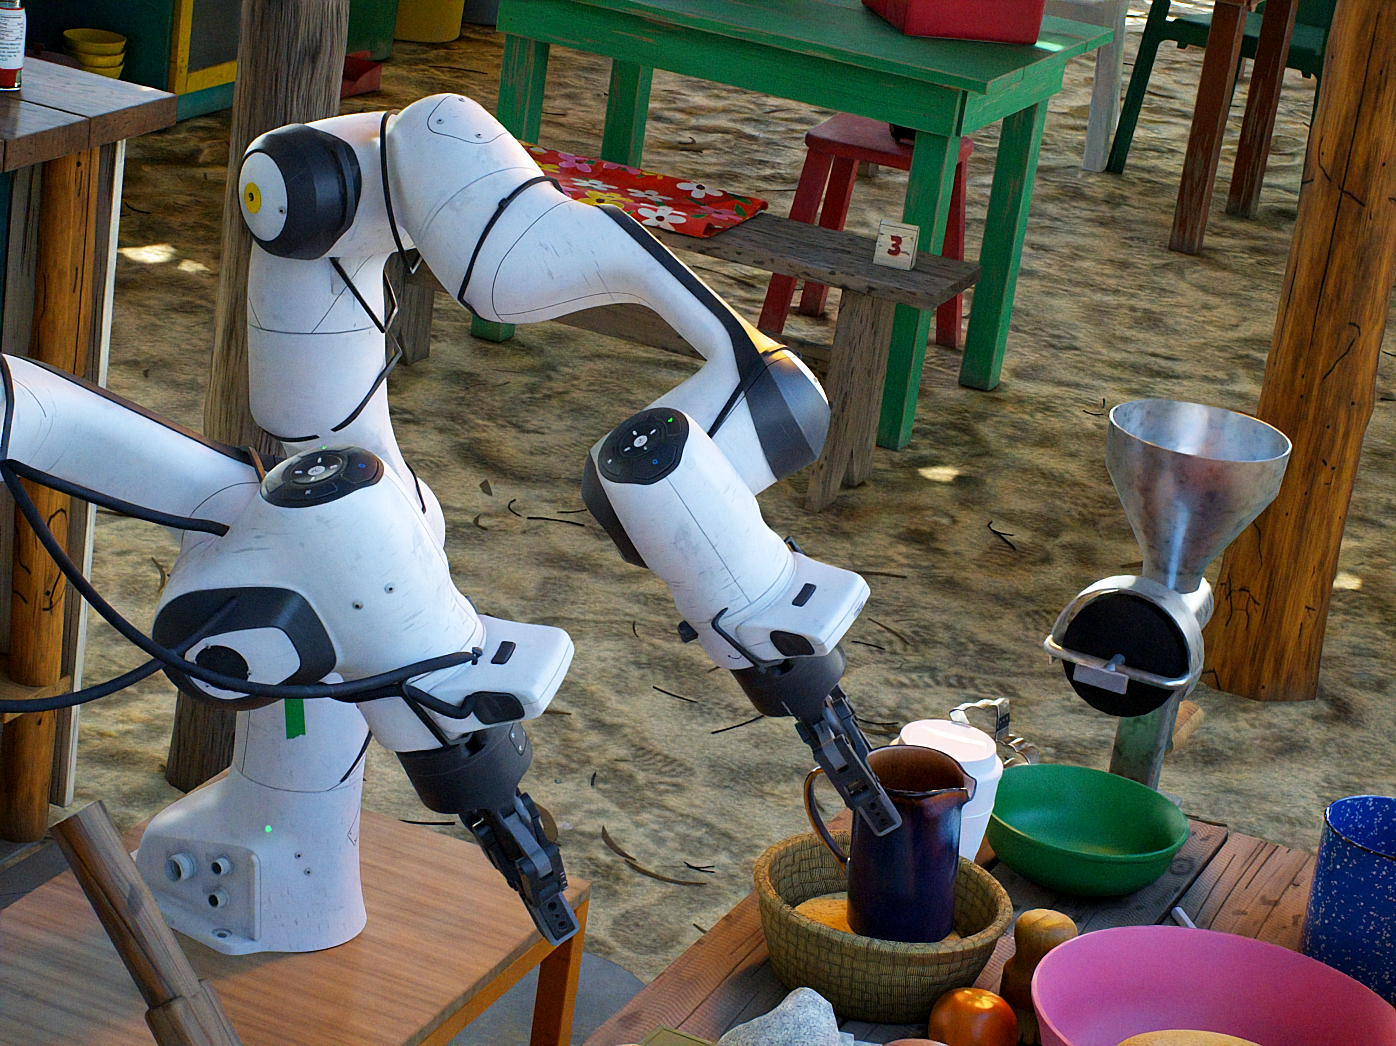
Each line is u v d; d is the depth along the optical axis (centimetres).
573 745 476.8
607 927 423.9
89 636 490.2
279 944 274.7
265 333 261.7
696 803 462.9
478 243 239.2
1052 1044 224.5
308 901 275.0
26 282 408.4
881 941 235.2
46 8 778.4
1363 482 647.6
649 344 603.7
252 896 273.1
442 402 614.9
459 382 627.8
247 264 417.6
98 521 533.6
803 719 230.9
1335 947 253.6
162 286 661.3
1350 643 560.4
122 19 770.4
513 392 626.1
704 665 511.2
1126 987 239.7
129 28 770.2
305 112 411.4
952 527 587.9
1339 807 258.4
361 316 261.8
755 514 225.0
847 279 571.2
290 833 273.0
